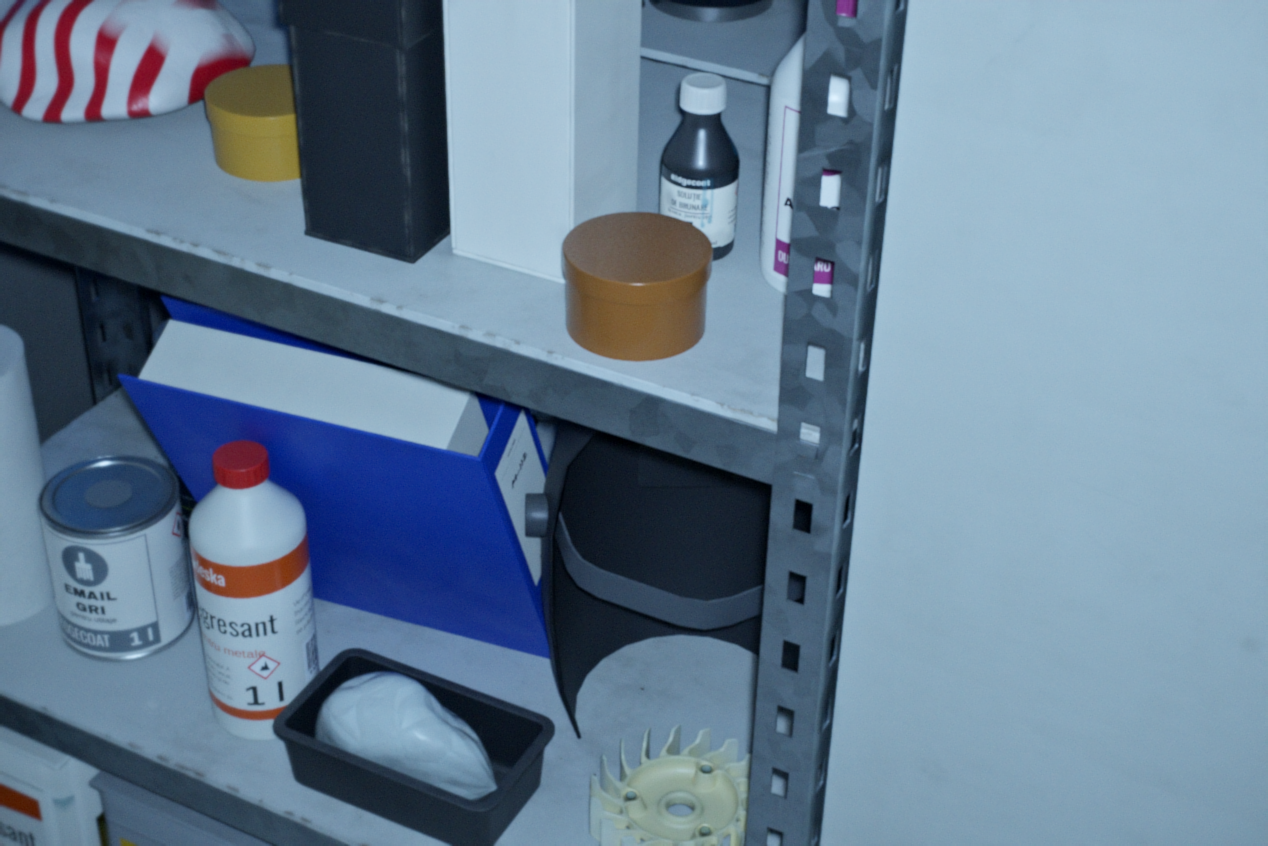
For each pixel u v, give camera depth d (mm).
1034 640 1051
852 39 909
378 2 1088
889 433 1029
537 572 1496
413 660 1588
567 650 1546
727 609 1355
